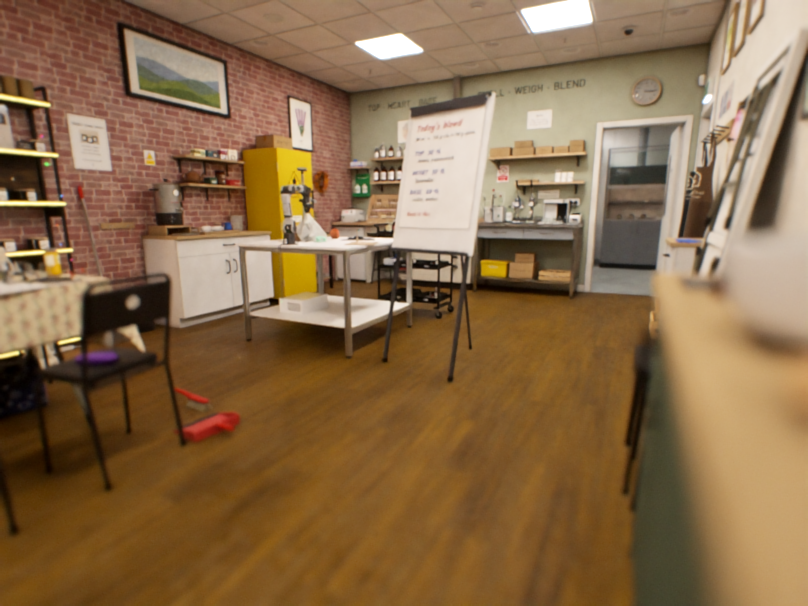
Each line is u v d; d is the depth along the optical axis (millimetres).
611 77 5422
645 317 4579
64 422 2348
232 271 4639
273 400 2610
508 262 5969
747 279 548
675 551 562
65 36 3549
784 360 521
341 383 2863
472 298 5602
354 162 6999
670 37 4791
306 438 2173
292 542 1491
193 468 1923
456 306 5140
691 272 2703
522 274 5835
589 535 1518
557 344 3673
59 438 2182
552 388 2768
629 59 5308
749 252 539
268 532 1538
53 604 1260
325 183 6572
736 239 640
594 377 2947
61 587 1316
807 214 1700
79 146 3702
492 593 1290
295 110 5942
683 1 3962
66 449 2081
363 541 1495
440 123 2995
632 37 4794
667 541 639
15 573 1368
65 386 2832
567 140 5763
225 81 4909
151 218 4314
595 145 5620
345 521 1591
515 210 6165
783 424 366
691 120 5138
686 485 530
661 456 818
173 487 1791
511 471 1891
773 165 2192
